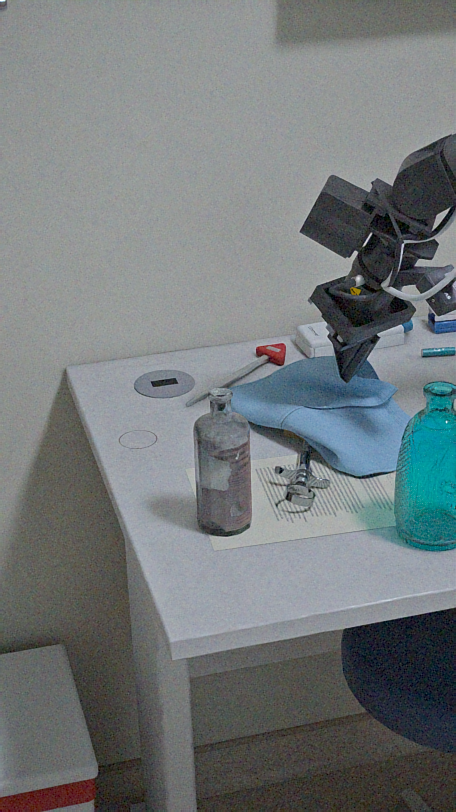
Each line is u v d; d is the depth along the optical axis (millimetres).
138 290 1831
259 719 2200
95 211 1769
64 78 1686
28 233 1759
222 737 2197
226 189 1800
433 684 1628
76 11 1655
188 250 1824
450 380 1781
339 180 1536
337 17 1739
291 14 1722
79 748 1794
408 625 1728
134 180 1764
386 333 1859
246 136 1776
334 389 1696
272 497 1550
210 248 1831
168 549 1468
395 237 1509
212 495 1462
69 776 1763
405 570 1423
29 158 1718
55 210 1755
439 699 1604
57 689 1897
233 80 1740
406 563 1433
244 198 1812
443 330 1897
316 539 1476
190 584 1413
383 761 2273
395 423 1677
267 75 1748
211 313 1872
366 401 1679
